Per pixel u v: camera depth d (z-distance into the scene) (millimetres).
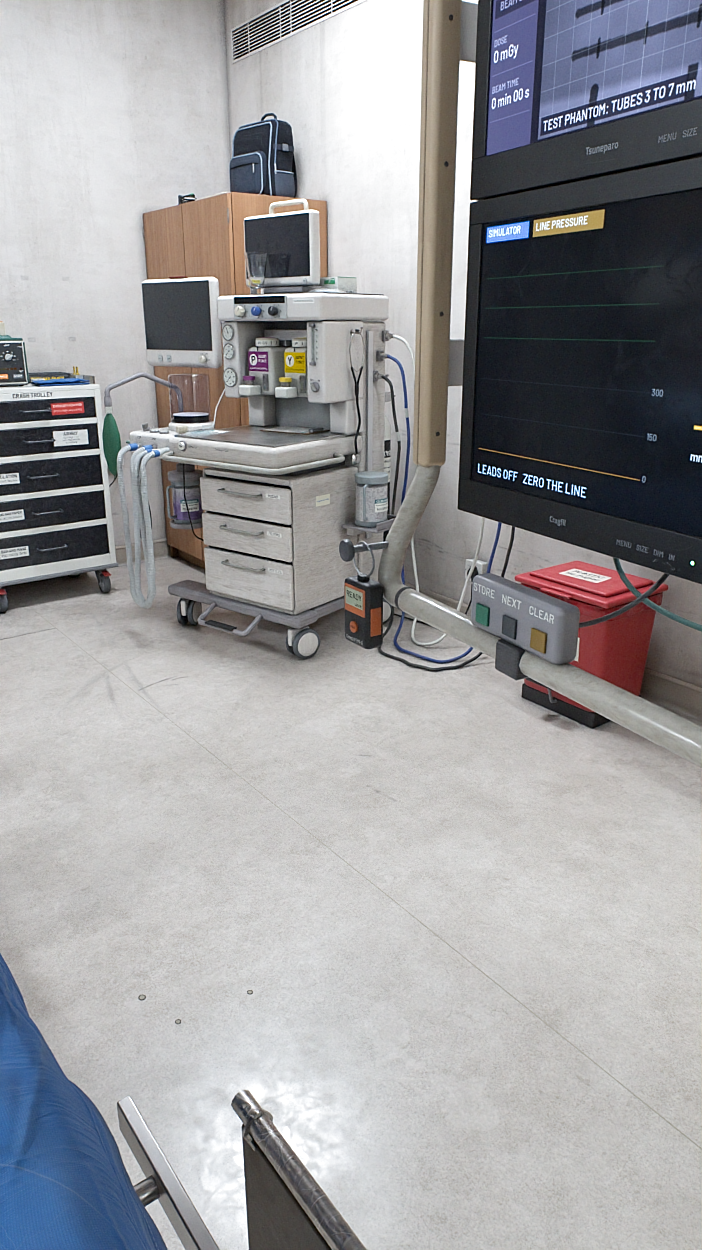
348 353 3205
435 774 2531
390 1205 1296
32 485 3879
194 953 1817
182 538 4680
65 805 2377
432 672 3269
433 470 1147
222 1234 1256
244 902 1976
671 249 787
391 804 2375
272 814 2329
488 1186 1324
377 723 2855
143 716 2914
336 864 2113
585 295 888
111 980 1743
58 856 2150
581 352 906
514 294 983
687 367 792
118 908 1958
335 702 3014
